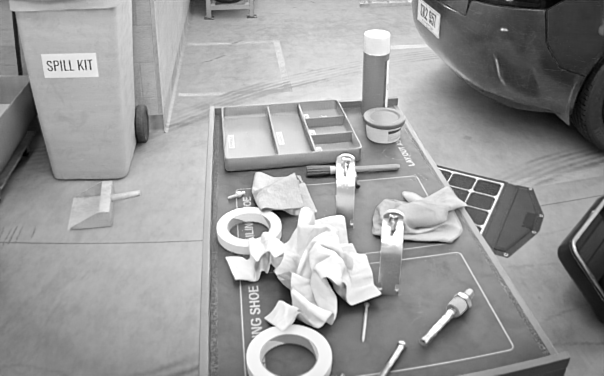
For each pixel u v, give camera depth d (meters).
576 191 2.413
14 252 1.987
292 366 0.701
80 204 2.329
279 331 0.743
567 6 2.500
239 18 5.073
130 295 1.824
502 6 2.638
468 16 2.804
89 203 2.341
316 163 1.218
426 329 0.763
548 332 1.632
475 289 0.839
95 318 1.703
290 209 1.057
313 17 5.108
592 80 2.570
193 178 2.579
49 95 2.361
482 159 2.730
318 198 1.100
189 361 1.559
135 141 2.821
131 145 2.694
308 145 1.299
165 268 1.973
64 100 2.377
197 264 2.004
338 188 0.991
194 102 3.382
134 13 2.838
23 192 2.389
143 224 2.226
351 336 0.755
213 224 1.014
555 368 0.669
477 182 2.521
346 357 0.716
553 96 2.611
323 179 1.167
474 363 0.694
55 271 1.909
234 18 5.073
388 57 1.403
